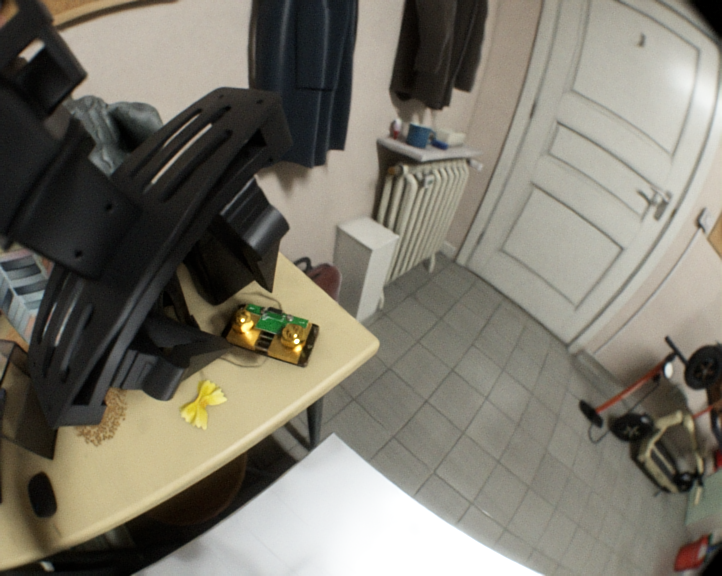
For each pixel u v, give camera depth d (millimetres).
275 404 178
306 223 801
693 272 444
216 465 143
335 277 815
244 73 374
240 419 166
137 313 70
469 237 1431
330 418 860
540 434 834
